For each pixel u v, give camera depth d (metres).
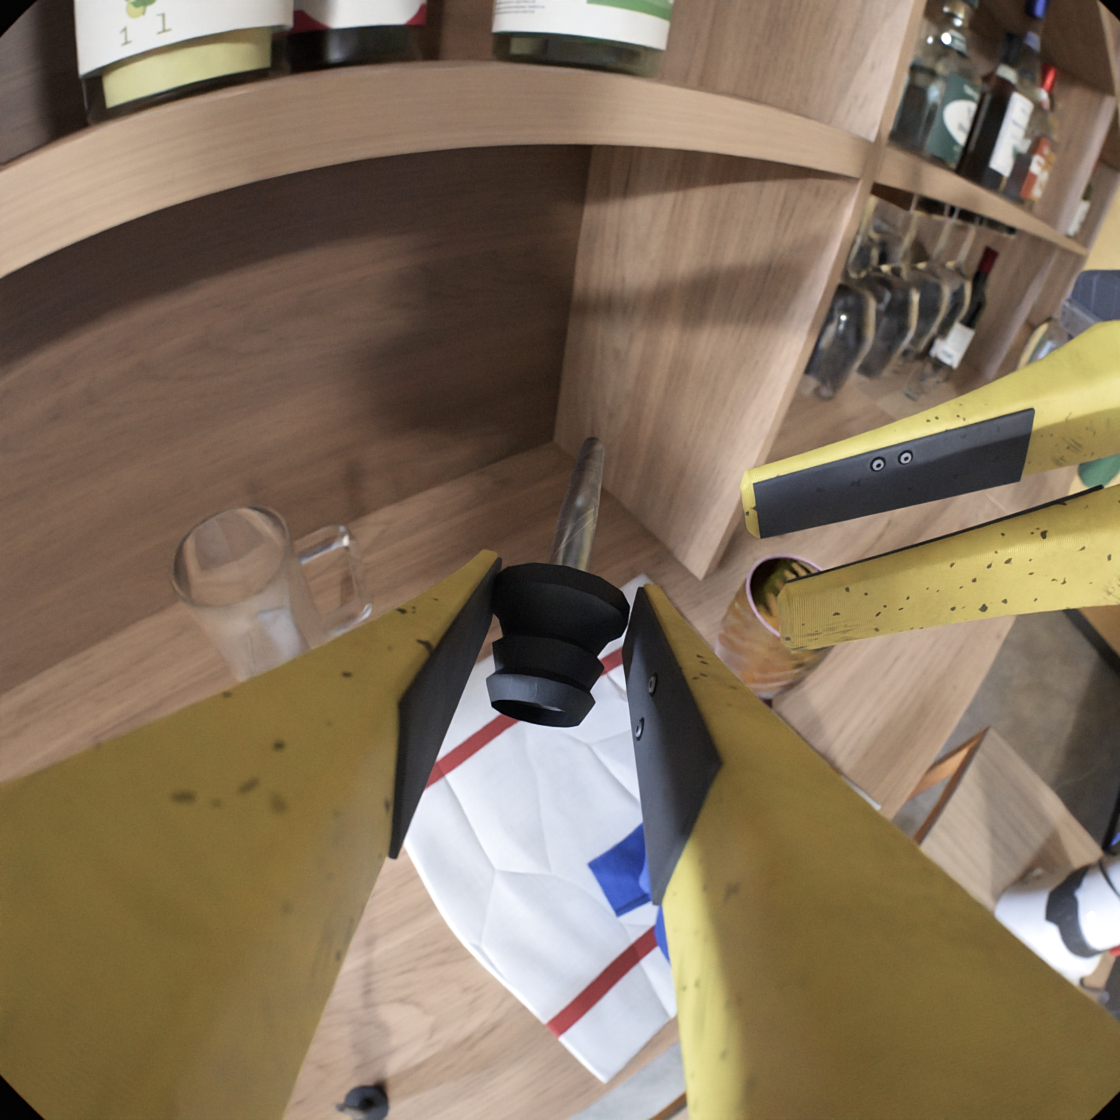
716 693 0.063
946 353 0.887
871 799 0.396
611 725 0.425
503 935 0.314
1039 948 0.390
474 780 0.384
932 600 0.084
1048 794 0.594
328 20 0.162
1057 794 1.284
